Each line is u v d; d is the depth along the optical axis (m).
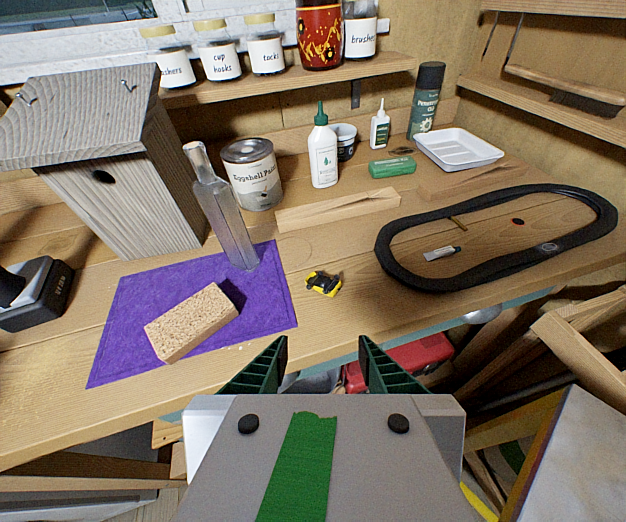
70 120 0.325
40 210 0.621
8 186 0.583
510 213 0.500
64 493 0.621
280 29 0.577
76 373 0.339
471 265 0.415
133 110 0.333
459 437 0.096
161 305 0.402
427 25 0.624
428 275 0.408
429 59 0.679
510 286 0.383
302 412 0.078
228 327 0.367
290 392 0.961
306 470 0.059
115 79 0.370
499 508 0.800
